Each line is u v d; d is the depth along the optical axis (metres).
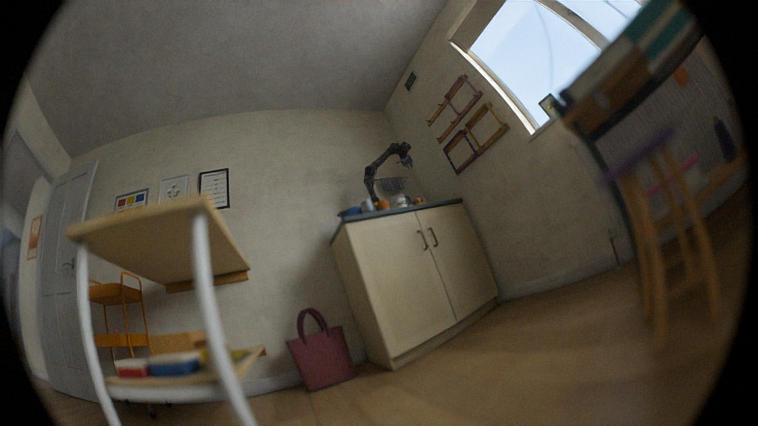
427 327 1.148
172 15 0.609
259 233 1.444
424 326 1.144
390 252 1.267
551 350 0.519
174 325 0.937
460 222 1.587
